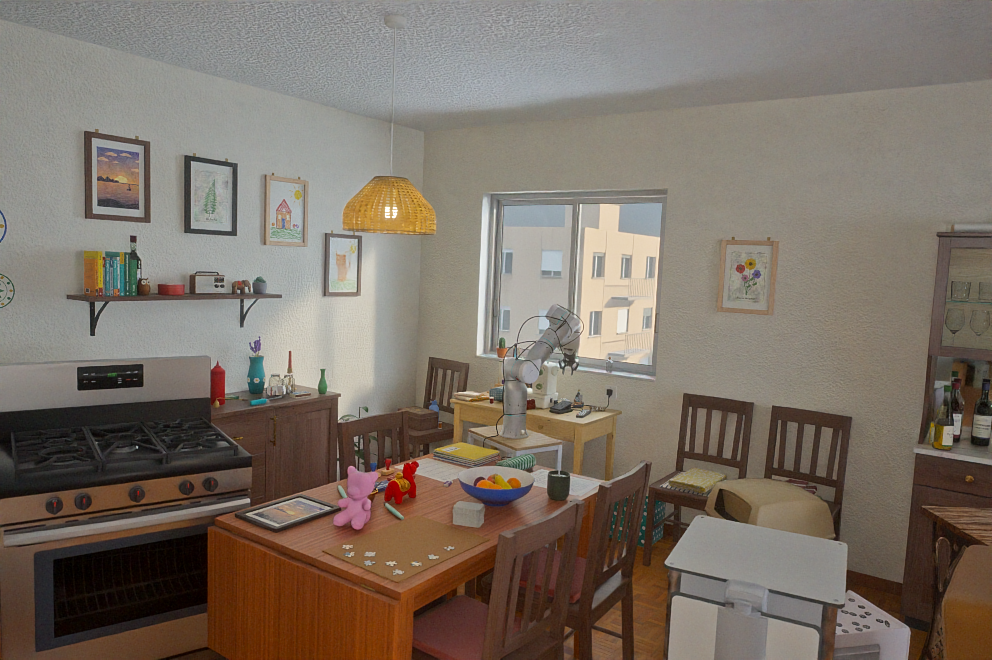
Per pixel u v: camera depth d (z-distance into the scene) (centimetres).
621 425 462.3
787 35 290.3
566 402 448.2
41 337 337.9
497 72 365.5
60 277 342.4
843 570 189.8
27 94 324.1
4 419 263.0
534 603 258.9
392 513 251.7
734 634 171.2
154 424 291.8
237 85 410.7
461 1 267.9
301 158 452.2
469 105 445.4
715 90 382.9
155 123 373.5
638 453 456.5
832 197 383.6
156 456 242.8
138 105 365.5
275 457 400.4
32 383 269.4
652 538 399.4
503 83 387.3
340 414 499.1
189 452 248.9
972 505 319.8
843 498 388.4
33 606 224.4
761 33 289.2
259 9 286.1
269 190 432.1
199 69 385.1
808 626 165.3
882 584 378.6
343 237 483.9
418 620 231.9
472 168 519.7
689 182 428.0
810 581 182.0
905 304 366.6
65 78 336.4
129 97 361.4
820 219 387.6
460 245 529.8
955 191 351.7
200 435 270.2
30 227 330.0
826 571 188.6
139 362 289.9
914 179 361.4
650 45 310.8
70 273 345.9
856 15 265.0
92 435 263.8
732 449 413.6
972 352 327.6
